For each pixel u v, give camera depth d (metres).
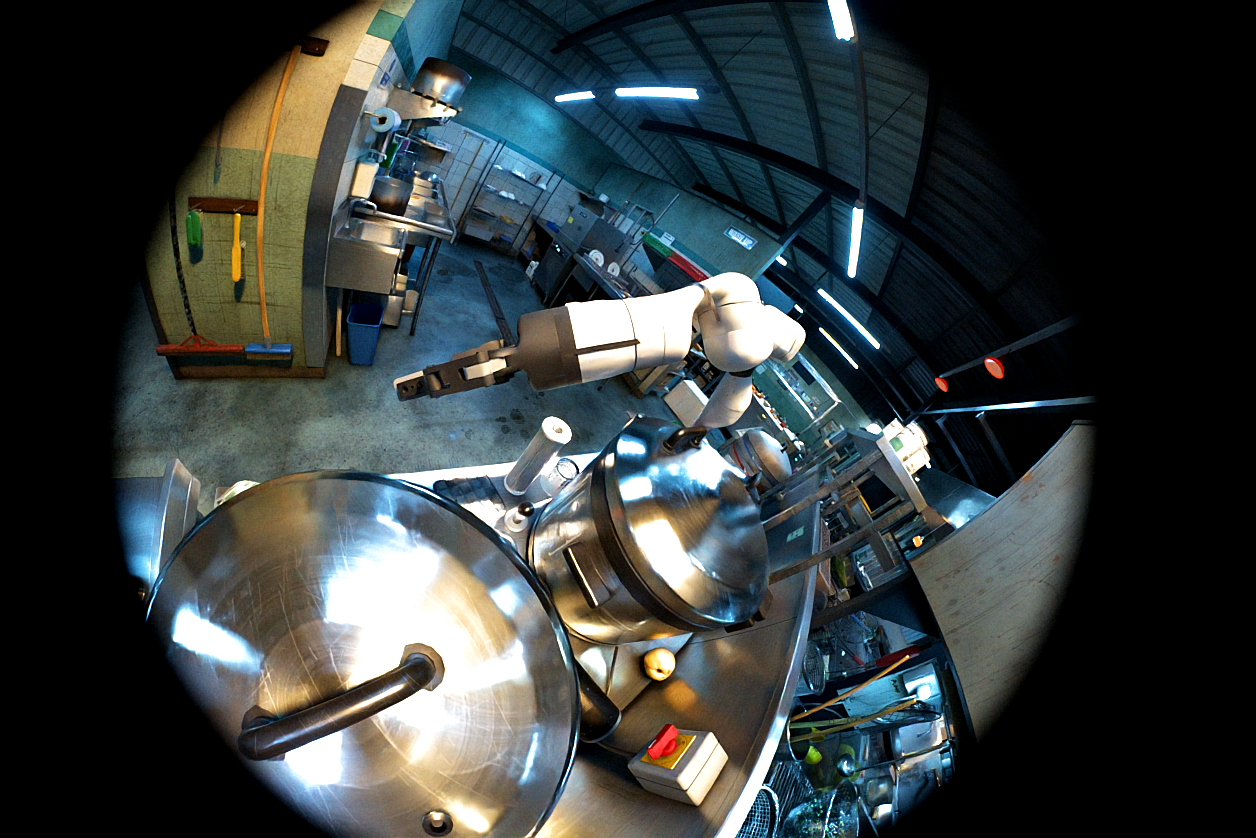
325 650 0.092
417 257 2.542
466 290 2.703
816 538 0.824
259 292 0.564
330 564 0.134
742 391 0.566
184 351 0.386
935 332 1.878
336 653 0.095
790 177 2.172
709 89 0.936
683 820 0.121
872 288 2.646
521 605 0.230
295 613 0.093
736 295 0.223
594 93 1.674
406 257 2.295
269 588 0.091
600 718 0.337
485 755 0.106
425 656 0.128
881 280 2.298
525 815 0.087
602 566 0.385
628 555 0.347
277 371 0.906
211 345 0.503
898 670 0.356
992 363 0.839
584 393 2.758
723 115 1.883
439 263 2.744
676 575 0.322
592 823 0.146
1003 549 0.146
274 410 0.852
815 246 3.236
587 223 2.919
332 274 0.829
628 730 0.362
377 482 0.244
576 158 3.273
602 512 0.396
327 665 0.086
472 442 1.609
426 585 0.175
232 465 0.588
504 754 0.115
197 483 0.176
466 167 2.707
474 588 0.203
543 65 1.797
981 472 2.068
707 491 0.469
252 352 0.682
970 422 1.776
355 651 0.105
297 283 0.711
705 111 1.973
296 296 0.746
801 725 0.261
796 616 0.464
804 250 3.232
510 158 2.880
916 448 0.443
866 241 1.993
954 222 0.753
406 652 0.126
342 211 0.701
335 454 1.006
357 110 0.361
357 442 1.122
